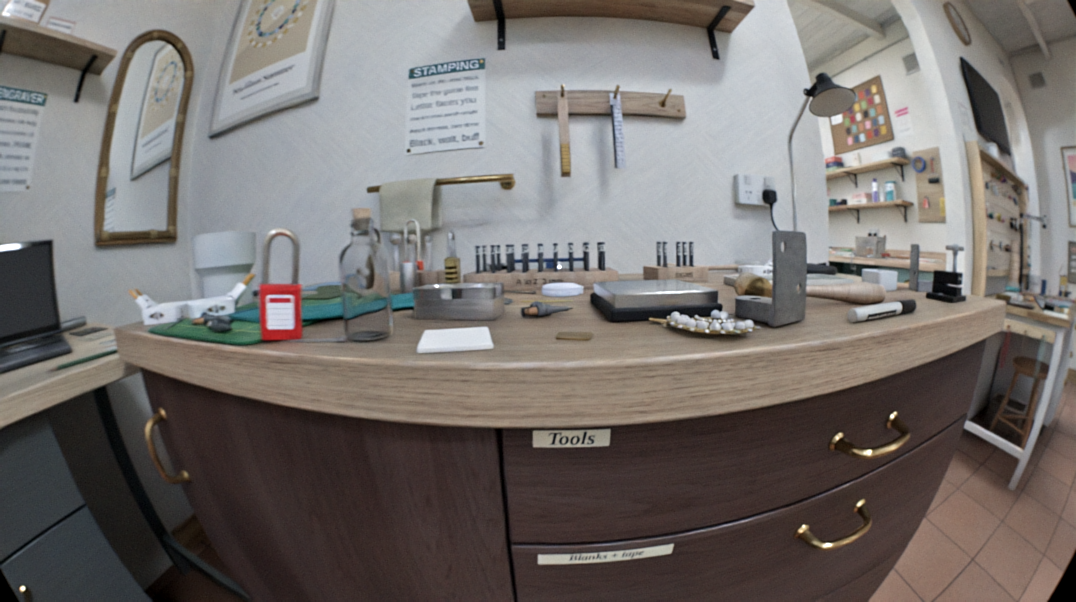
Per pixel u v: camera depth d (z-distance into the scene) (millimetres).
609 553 242
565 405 199
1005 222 616
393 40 740
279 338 232
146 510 413
